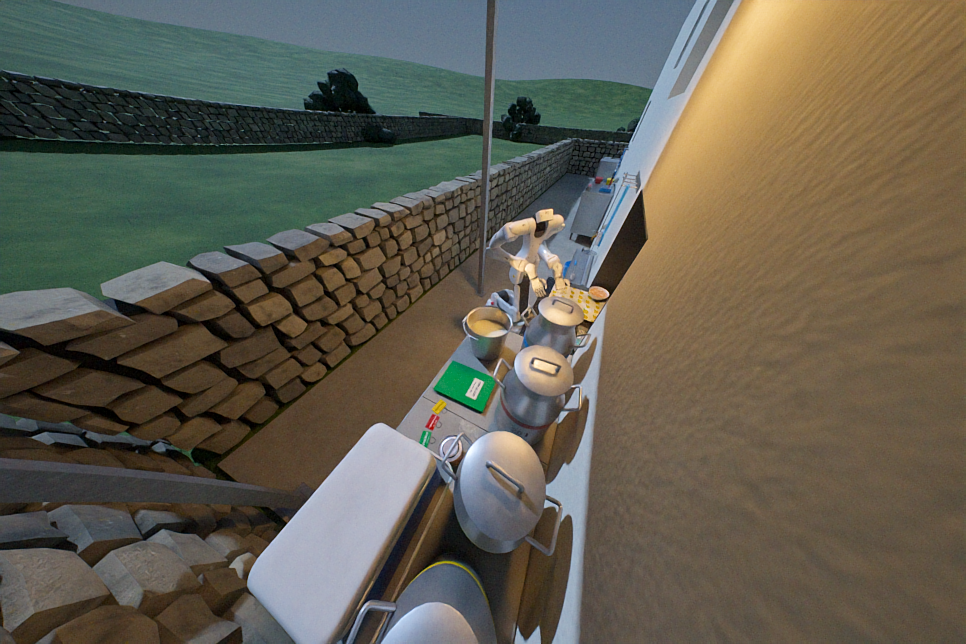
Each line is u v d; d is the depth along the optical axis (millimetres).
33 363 961
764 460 215
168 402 1274
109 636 604
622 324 719
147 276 1180
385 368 2120
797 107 380
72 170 5123
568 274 2406
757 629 188
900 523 149
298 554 512
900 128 237
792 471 195
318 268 1750
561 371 719
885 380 172
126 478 739
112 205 4209
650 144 1913
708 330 340
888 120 250
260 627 780
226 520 1161
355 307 2128
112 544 813
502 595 703
